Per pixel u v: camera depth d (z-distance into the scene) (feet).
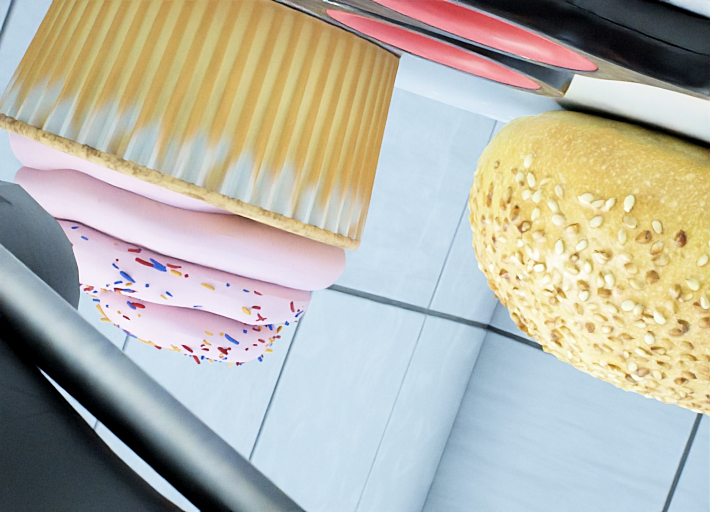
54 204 0.983
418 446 3.772
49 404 0.182
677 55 0.542
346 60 0.979
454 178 3.495
